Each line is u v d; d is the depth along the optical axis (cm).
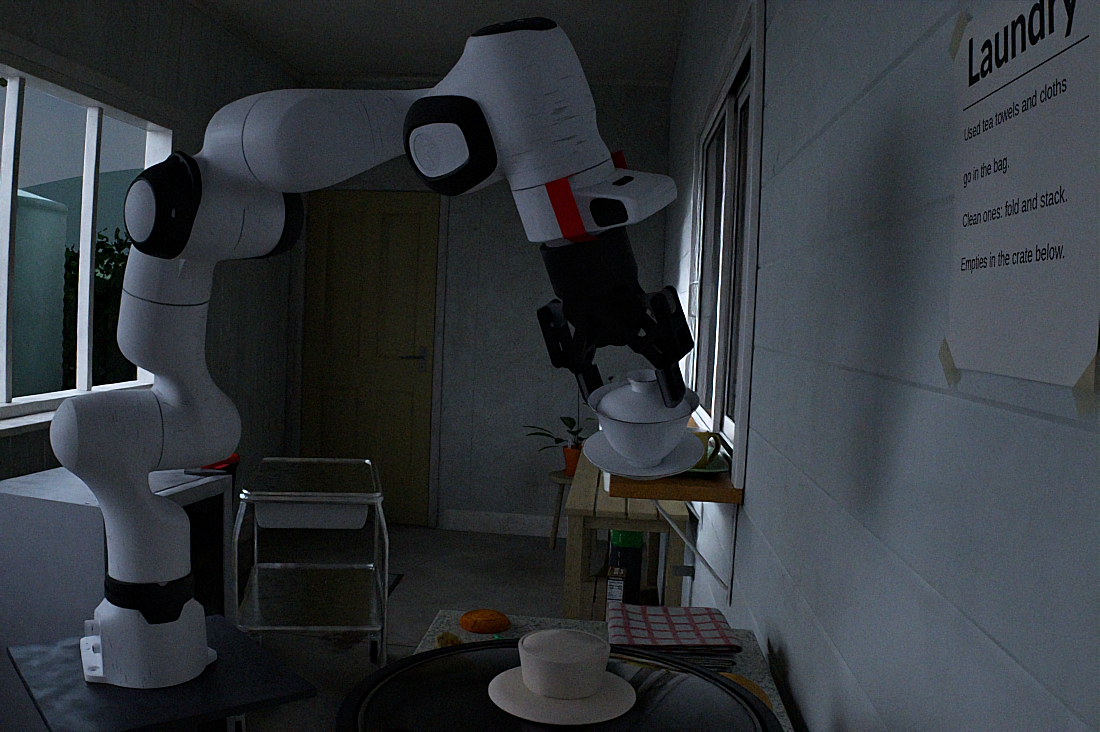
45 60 280.3
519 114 69.0
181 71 380.6
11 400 284.6
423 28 430.0
